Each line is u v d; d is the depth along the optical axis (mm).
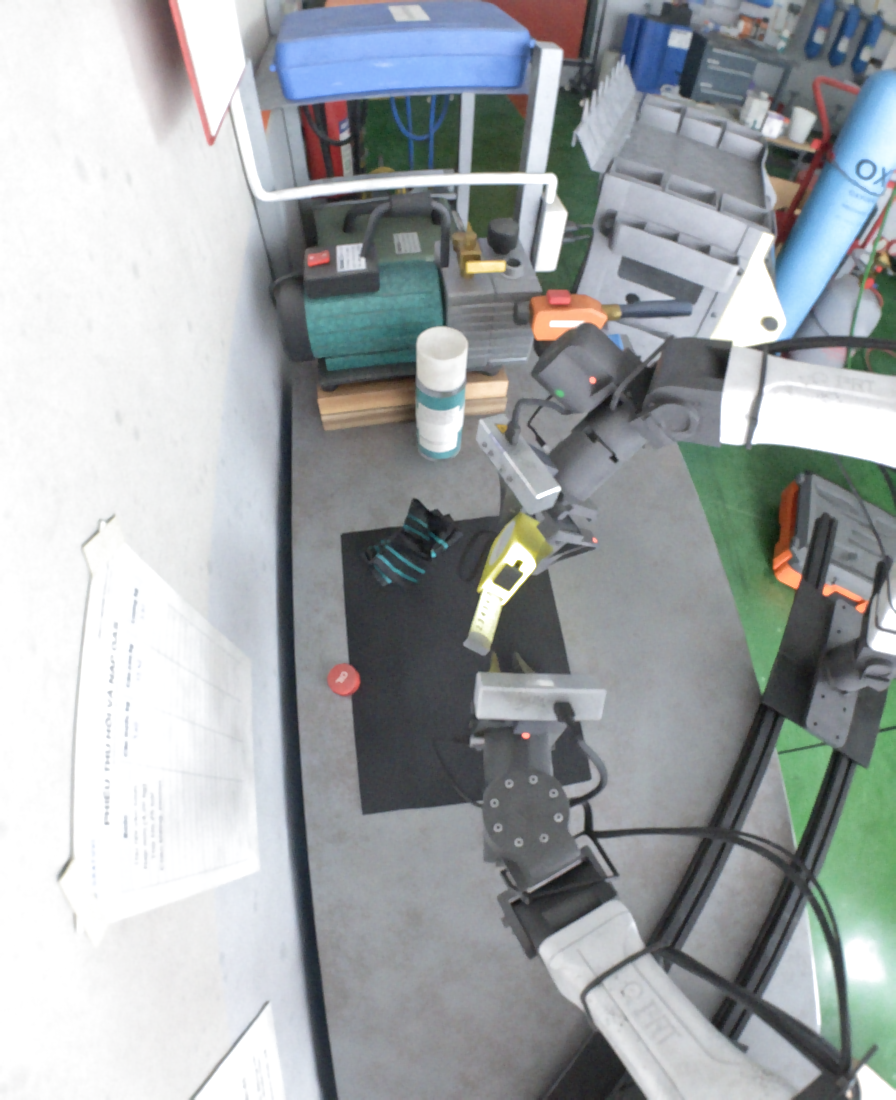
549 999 468
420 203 543
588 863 351
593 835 369
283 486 823
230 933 343
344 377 728
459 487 754
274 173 897
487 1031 453
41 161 200
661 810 559
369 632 659
